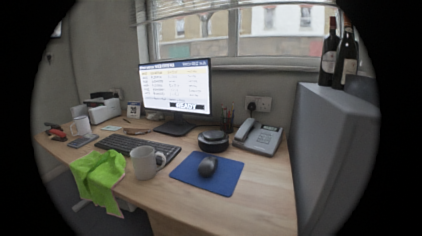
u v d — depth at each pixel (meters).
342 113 0.257
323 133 0.344
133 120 1.095
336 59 0.494
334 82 0.514
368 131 0.232
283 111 0.872
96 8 1.174
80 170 0.530
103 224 1.012
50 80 1.346
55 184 1.341
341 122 0.257
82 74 1.517
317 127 0.393
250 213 0.377
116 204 0.476
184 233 0.409
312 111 0.457
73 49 1.468
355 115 0.236
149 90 0.939
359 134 0.241
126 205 1.102
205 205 0.407
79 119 0.809
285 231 0.320
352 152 0.254
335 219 0.303
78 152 0.661
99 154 0.629
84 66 1.463
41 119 1.301
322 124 0.358
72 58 1.519
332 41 0.531
